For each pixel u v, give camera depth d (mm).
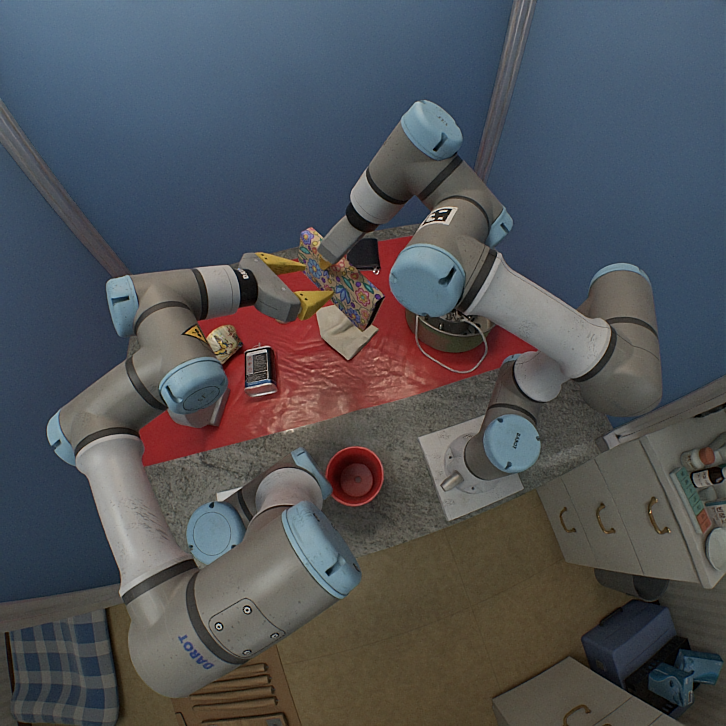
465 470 498
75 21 223
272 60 431
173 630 129
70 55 265
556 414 633
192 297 271
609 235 491
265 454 598
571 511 954
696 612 671
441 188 250
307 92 512
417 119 205
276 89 487
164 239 708
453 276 202
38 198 415
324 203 794
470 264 209
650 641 699
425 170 242
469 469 486
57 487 389
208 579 152
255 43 391
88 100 349
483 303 222
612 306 236
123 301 218
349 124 606
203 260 823
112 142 442
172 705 766
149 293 234
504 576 1062
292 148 622
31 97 281
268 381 626
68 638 773
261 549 161
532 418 420
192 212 676
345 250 356
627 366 195
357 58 469
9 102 262
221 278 296
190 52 363
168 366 215
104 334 633
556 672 778
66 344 492
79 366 524
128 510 172
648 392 188
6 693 542
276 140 591
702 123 235
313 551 156
